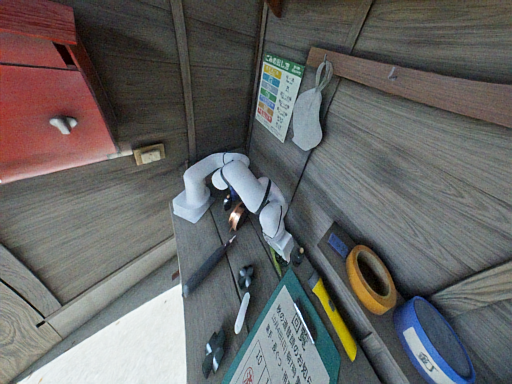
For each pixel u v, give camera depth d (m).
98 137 0.416
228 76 0.739
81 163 0.481
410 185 0.391
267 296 0.599
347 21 0.435
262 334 0.536
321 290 0.616
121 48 0.487
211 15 0.582
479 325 0.370
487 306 0.356
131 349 0.891
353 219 0.522
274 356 0.516
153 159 0.662
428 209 0.376
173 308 0.981
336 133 0.517
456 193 0.342
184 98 0.652
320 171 0.596
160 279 1.053
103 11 0.446
